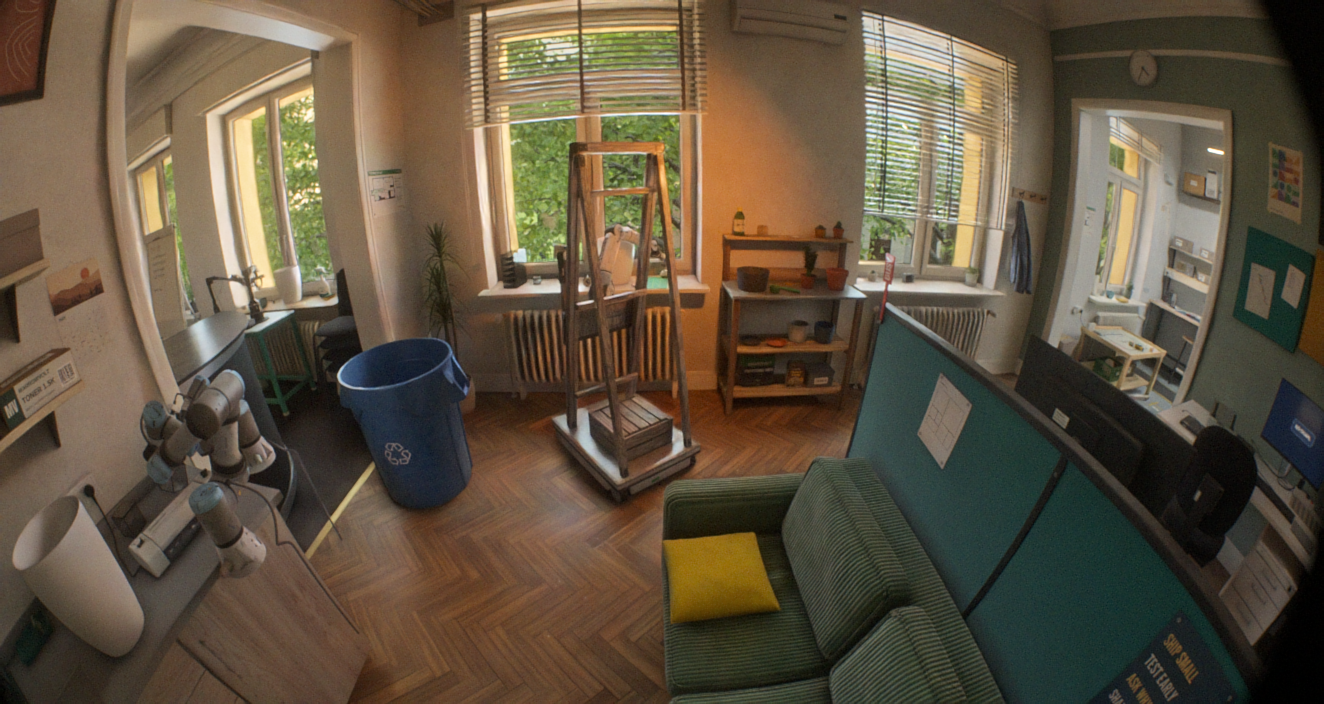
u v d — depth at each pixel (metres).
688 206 2.906
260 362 3.137
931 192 2.492
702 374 3.164
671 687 0.890
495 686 1.178
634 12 2.163
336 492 2.098
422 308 2.967
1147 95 1.066
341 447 2.519
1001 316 2.894
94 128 0.458
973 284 2.853
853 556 0.873
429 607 1.480
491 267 2.993
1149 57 0.894
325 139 2.493
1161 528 0.244
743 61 2.300
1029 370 0.847
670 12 2.145
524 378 3.115
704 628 1.038
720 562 1.154
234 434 0.670
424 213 2.739
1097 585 0.335
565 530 1.952
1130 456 0.455
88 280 0.551
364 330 2.428
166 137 2.278
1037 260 2.664
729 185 2.633
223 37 1.981
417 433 1.882
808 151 2.512
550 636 1.403
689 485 1.395
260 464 0.927
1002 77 2.074
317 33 1.451
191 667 0.437
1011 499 0.615
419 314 2.921
